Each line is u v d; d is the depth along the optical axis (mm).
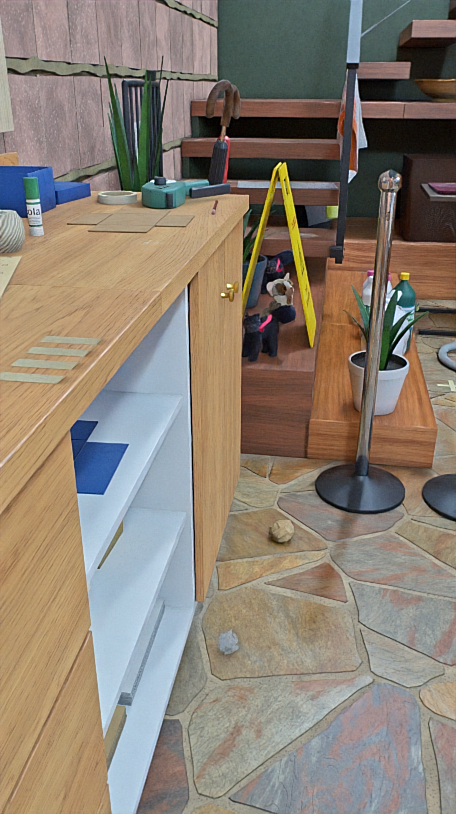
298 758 1295
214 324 1405
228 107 1865
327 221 3976
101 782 829
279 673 1483
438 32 3484
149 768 1275
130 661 1043
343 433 2277
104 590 1180
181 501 1391
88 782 778
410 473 2253
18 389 608
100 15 2369
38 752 624
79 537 693
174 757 1296
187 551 1443
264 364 2253
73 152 2220
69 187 1591
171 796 1225
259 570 1798
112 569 1232
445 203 3928
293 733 1345
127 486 994
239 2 4364
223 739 1332
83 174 2308
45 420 559
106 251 1116
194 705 1408
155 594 1178
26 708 591
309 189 3374
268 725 1362
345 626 1613
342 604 1684
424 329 3529
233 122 4671
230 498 1848
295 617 1639
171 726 1359
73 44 2157
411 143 4561
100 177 2481
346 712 1390
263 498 2112
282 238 3222
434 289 4075
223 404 1604
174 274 982
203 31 4034
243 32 4432
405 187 4028
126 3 2631
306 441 2310
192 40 3774
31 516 574
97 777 812
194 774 1264
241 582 1754
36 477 578
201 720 1372
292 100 4028
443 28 3473
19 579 559
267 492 2144
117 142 2181
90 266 1023
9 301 856
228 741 1328
